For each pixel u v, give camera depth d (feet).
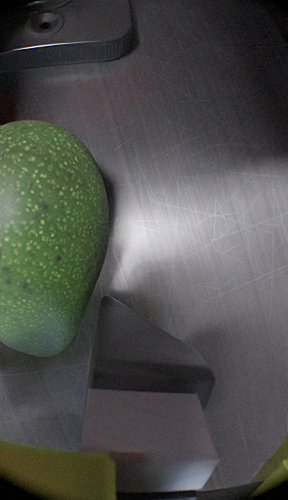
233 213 0.419
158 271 0.397
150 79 0.410
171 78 0.416
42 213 0.196
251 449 0.406
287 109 0.447
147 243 0.396
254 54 0.444
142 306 0.391
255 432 0.408
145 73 0.410
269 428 0.412
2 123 0.373
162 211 0.402
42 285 0.214
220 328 0.407
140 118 0.404
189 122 0.416
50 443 0.360
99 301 0.382
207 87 0.425
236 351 0.409
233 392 0.405
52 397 0.365
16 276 0.199
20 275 0.200
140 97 0.406
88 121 0.392
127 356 0.167
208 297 0.406
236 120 0.429
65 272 0.223
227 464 0.398
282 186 0.435
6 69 0.371
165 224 0.402
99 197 0.248
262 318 0.418
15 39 0.335
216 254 0.412
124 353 0.171
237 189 0.422
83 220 0.225
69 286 0.234
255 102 0.437
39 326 0.242
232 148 0.425
